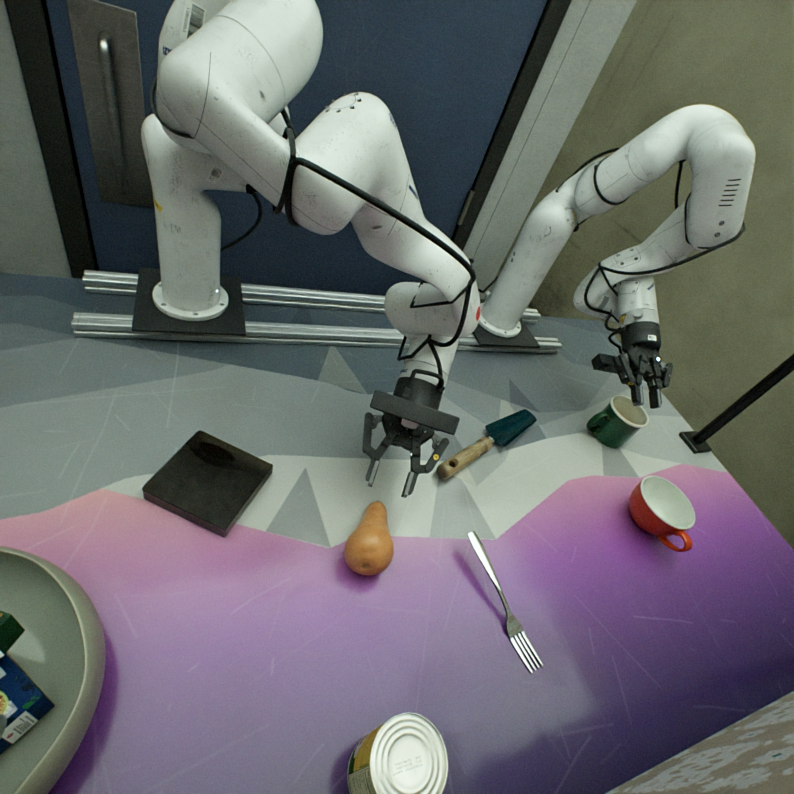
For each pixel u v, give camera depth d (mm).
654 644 704
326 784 470
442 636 609
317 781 470
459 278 571
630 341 925
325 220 430
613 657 668
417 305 624
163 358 771
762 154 1912
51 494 572
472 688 577
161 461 647
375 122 425
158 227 704
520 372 1082
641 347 927
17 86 806
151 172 638
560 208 900
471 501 776
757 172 1931
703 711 656
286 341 883
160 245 724
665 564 821
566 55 1067
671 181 2273
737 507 1000
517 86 1077
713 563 862
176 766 444
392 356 969
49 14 752
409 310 646
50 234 1002
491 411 952
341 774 480
